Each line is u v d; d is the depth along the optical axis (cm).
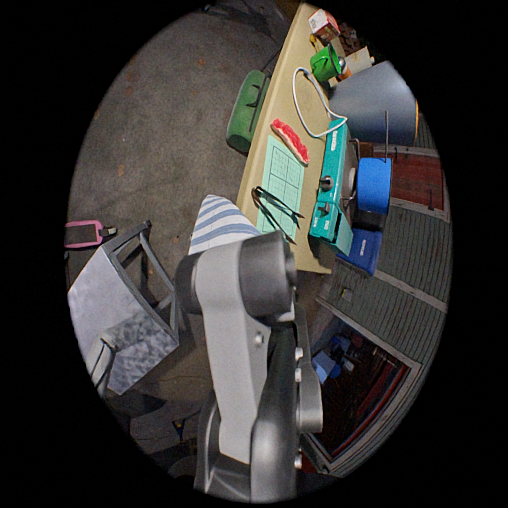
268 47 65.9
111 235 44.5
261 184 22.9
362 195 28.4
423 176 79.3
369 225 130.3
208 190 79.2
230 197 90.0
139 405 63.4
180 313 84.3
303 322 5.1
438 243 62.9
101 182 34.0
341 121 25.9
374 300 141.5
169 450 96.4
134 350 26.1
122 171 41.8
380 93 14.8
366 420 95.0
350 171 32.1
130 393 57.3
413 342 75.7
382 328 121.5
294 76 19.5
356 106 22.8
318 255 43.8
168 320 78.7
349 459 75.6
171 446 98.2
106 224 41.2
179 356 89.2
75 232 23.7
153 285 68.1
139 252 58.8
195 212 77.4
